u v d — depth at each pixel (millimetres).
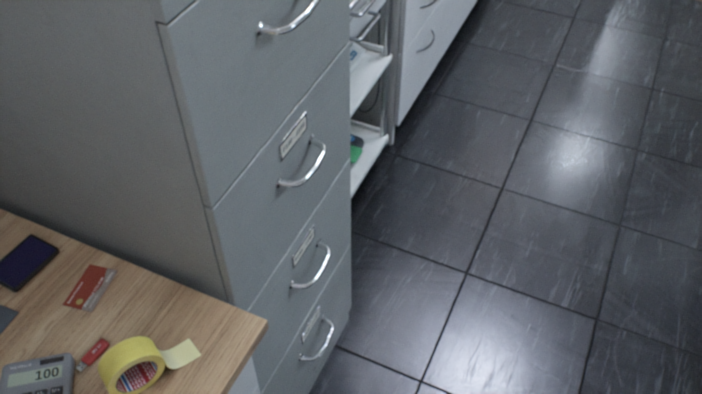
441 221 2162
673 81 2675
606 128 2477
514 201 2222
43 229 1168
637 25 2958
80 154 975
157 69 757
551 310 1924
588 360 1814
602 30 2931
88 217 1114
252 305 1174
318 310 1565
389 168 2335
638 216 2175
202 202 923
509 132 2463
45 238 1154
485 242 2101
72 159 997
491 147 2407
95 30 758
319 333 1646
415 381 1772
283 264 1254
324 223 1407
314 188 1281
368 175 2309
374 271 2023
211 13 770
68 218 1152
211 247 997
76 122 917
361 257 2060
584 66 2746
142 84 790
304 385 1669
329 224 1442
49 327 1030
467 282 1994
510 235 2120
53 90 886
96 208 1077
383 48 1989
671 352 1829
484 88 2646
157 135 851
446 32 2564
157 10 689
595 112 2542
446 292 1969
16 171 1112
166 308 1053
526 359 1816
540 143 2421
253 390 1171
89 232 1154
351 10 1483
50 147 1001
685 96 2608
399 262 2046
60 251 1134
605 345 1845
